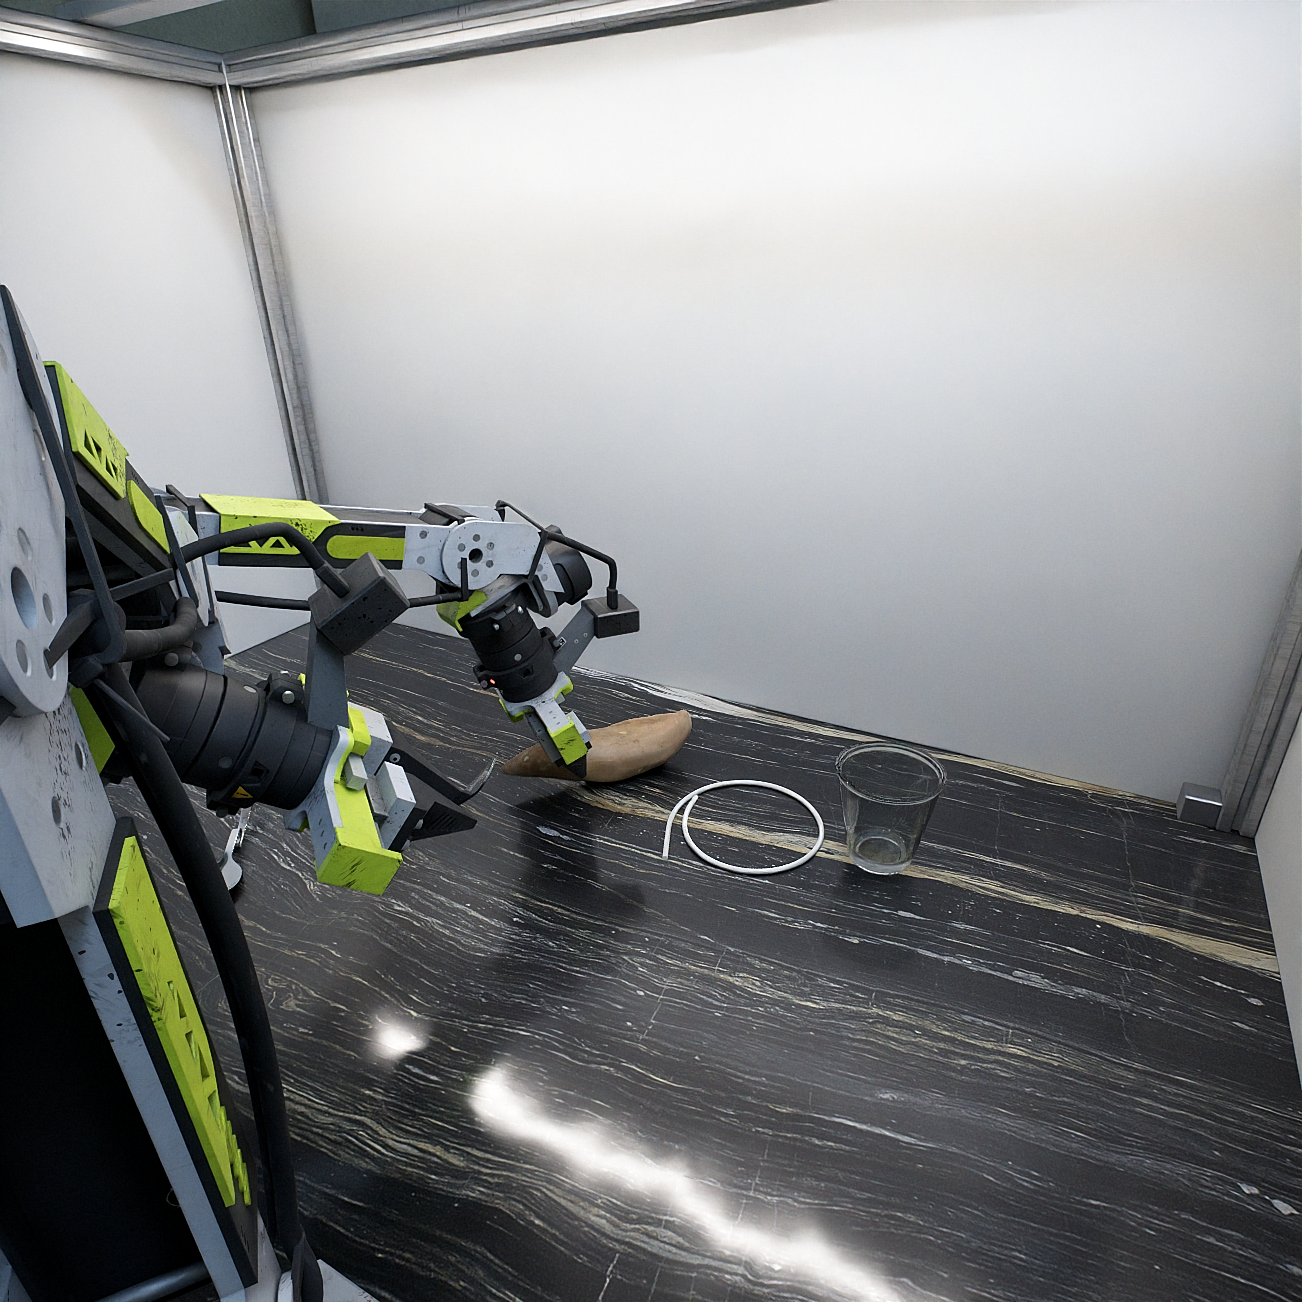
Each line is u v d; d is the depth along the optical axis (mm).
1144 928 626
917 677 842
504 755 864
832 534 824
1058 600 747
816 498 817
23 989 199
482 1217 443
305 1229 439
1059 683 776
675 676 989
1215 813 728
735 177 735
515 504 1001
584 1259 423
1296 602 636
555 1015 563
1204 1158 465
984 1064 523
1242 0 542
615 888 677
